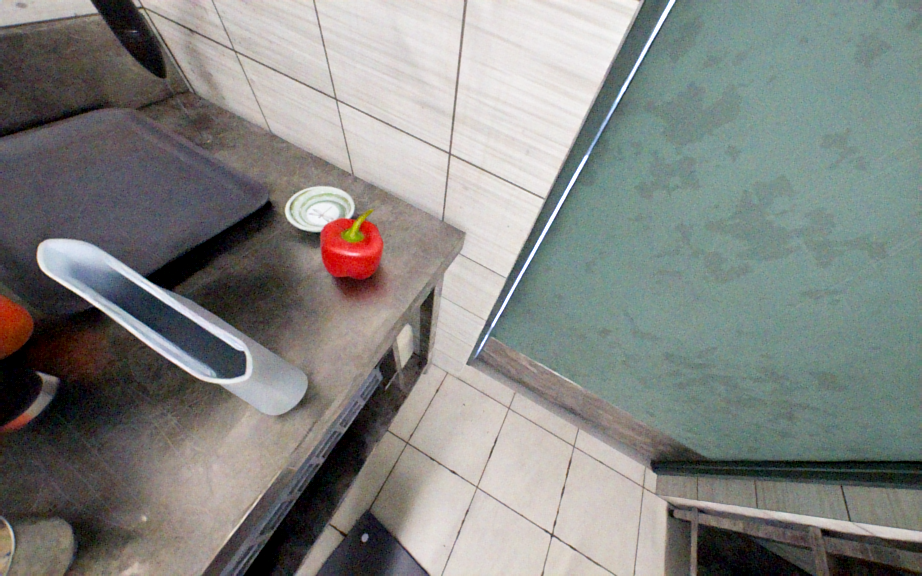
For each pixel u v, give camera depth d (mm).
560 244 563
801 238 370
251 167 479
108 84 466
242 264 381
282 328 345
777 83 285
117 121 472
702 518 945
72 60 425
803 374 520
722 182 366
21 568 181
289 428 292
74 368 287
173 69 524
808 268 392
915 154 277
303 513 757
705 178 372
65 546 207
